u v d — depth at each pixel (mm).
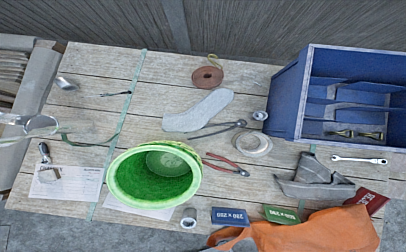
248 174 405
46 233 1109
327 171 398
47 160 407
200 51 1073
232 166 417
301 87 268
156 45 1052
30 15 853
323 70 365
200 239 1104
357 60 305
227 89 431
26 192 411
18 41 466
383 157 419
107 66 447
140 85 441
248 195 410
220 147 423
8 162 432
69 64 447
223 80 442
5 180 428
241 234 373
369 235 321
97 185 410
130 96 436
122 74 444
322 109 421
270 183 413
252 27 772
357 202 388
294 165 417
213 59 449
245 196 409
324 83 408
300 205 405
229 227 392
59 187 410
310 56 271
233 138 411
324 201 408
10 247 1100
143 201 270
